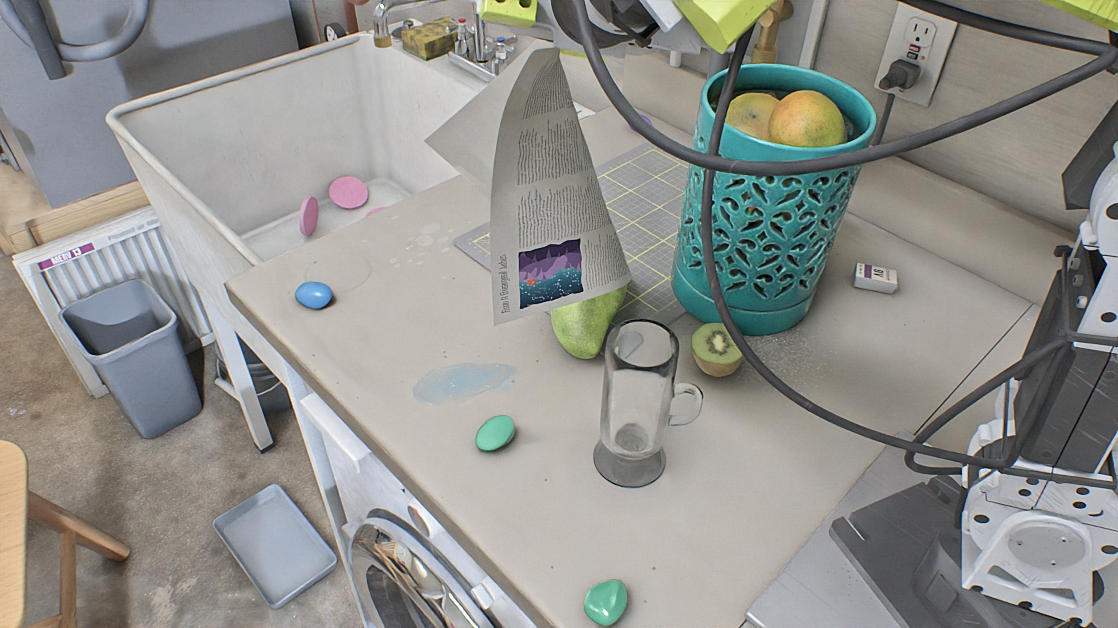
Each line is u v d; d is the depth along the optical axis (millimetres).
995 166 885
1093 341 378
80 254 1746
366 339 806
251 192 1479
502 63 1314
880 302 874
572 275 649
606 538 642
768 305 794
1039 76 810
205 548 1626
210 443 1827
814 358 805
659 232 955
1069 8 301
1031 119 835
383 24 1180
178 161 1357
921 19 864
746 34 364
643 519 656
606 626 586
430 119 1457
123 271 1840
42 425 1852
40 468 1762
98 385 1905
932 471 517
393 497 939
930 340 830
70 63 1608
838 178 705
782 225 723
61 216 1737
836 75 977
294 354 792
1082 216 841
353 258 904
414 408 739
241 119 1403
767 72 787
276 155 1482
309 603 1544
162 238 1877
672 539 643
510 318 623
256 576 1579
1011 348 825
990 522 488
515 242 604
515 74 641
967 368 800
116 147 1754
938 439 730
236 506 1669
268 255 1467
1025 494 454
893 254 941
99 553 1539
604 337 815
